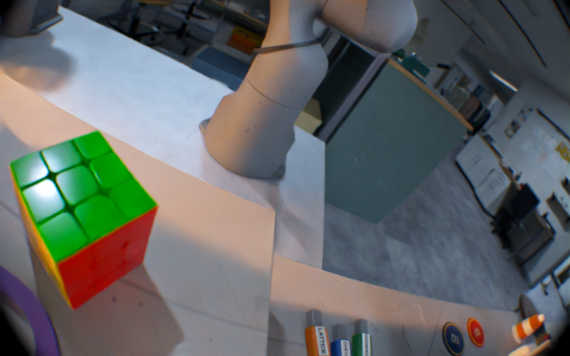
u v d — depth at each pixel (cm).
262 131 45.7
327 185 168.0
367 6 32.1
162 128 47.0
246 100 44.2
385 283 147.1
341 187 168.7
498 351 38.3
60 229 7.9
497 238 333.4
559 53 219.2
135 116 45.2
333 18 36.6
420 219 230.7
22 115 15.1
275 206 48.0
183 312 13.6
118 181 11.1
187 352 11.9
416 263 177.6
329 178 165.0
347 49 192.7
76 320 9.6
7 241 9.4
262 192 48.9
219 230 19.4
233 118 46.3
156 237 16.2
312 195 55.8
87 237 8.5
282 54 39.1
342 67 185.4
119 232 9.8
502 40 390.1
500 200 365.6
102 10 217.5
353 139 149.8
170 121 49.5
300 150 66.4
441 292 166.7
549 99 352.8
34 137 14.9
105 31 60.9
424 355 31.1
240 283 17.1
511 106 446.9
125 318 11.4
